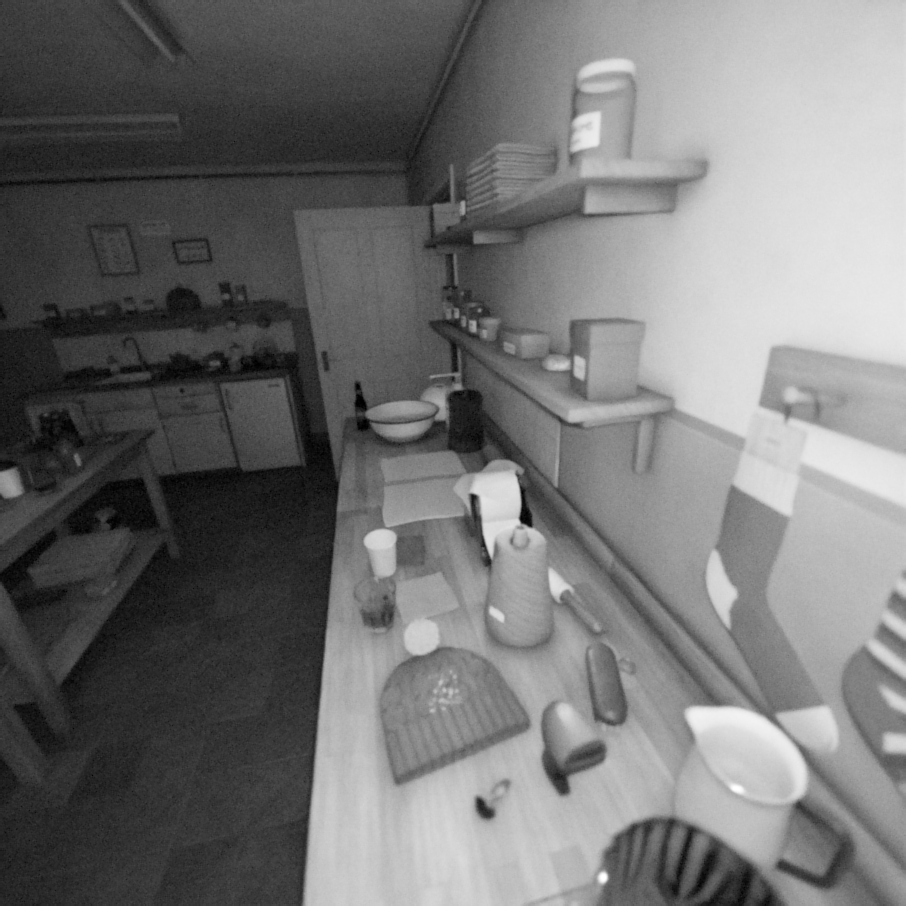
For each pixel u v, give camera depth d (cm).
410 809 59.0
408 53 188.6
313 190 364.7
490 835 55.8
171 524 262.4
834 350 48.2
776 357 53.4
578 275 103.7
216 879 121.7
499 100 140.1
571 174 61.9
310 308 309.3
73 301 358.8
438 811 58.7
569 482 122.8
